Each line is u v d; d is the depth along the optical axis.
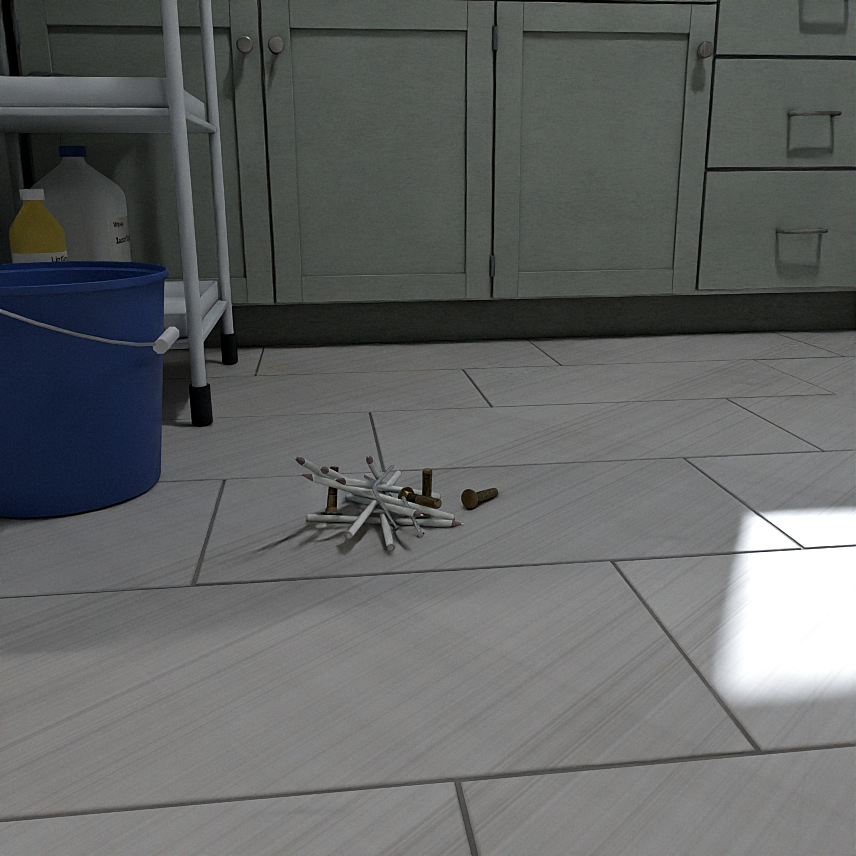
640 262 1.975
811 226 1.996
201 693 0.647
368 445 1.244
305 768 0.564
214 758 0.574
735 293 2.036
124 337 0.968
